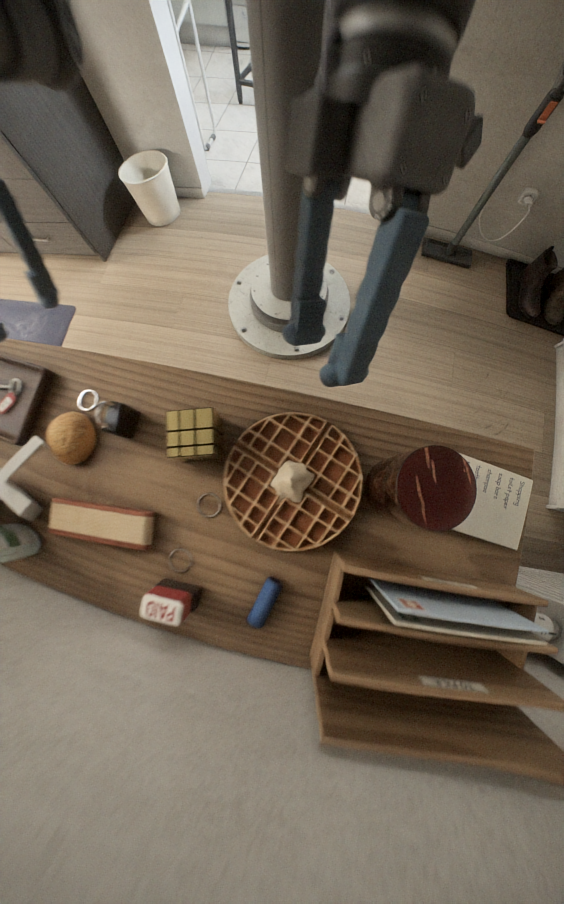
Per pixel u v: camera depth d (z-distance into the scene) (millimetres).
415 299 1311
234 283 1293
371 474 372
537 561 1126
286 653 360
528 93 740
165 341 1310
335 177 138
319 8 365
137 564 380
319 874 140
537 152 860
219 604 371
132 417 392
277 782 189
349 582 360
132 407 412
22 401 413
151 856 132
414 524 270
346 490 371
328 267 1294
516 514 368
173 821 148
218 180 1453
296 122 127
